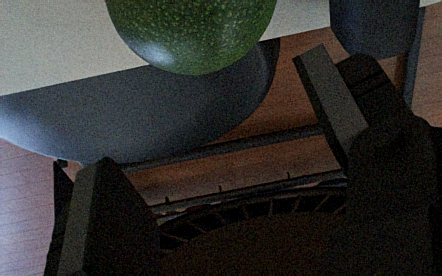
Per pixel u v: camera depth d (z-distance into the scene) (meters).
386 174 0.092
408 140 0.095
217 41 0.206
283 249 1.505
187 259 1.561
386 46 0.263
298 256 1.458
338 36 0.275
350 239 0.078
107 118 0.793
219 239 1.629
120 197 0.140
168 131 0.835
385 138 0.096
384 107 0.113
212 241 1.627
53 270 0.125
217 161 1.996
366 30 0.255
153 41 0.208
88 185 0.136
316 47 0.133
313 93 0.120
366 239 0.077
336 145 0.105
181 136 0.852
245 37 0.211
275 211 1.788
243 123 1.830
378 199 0.089
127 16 0.207
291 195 1.787
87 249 0.117
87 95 0.749
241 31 0.207
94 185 0.134
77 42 0.292
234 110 0.820
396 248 0.074
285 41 1.545
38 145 0.830
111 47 0.298
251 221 1.692
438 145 0.096
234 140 1.859
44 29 0.282
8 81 0.309
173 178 2.052
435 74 1.748
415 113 1.908
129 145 0.853
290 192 1.791
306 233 1.558
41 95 0.736
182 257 1.577
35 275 2.588
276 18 0.296
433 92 1.824
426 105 1.878
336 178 1.818
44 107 0.756
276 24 0.299
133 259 0.131
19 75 0.306
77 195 0.135
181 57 0.212
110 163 0.144
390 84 0.118
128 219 0.138
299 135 1.839
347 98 0.113
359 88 0.122
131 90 0.752
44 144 0.829
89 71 0.310
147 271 0.135
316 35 1.541
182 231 1.786
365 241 0.077
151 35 0.206
